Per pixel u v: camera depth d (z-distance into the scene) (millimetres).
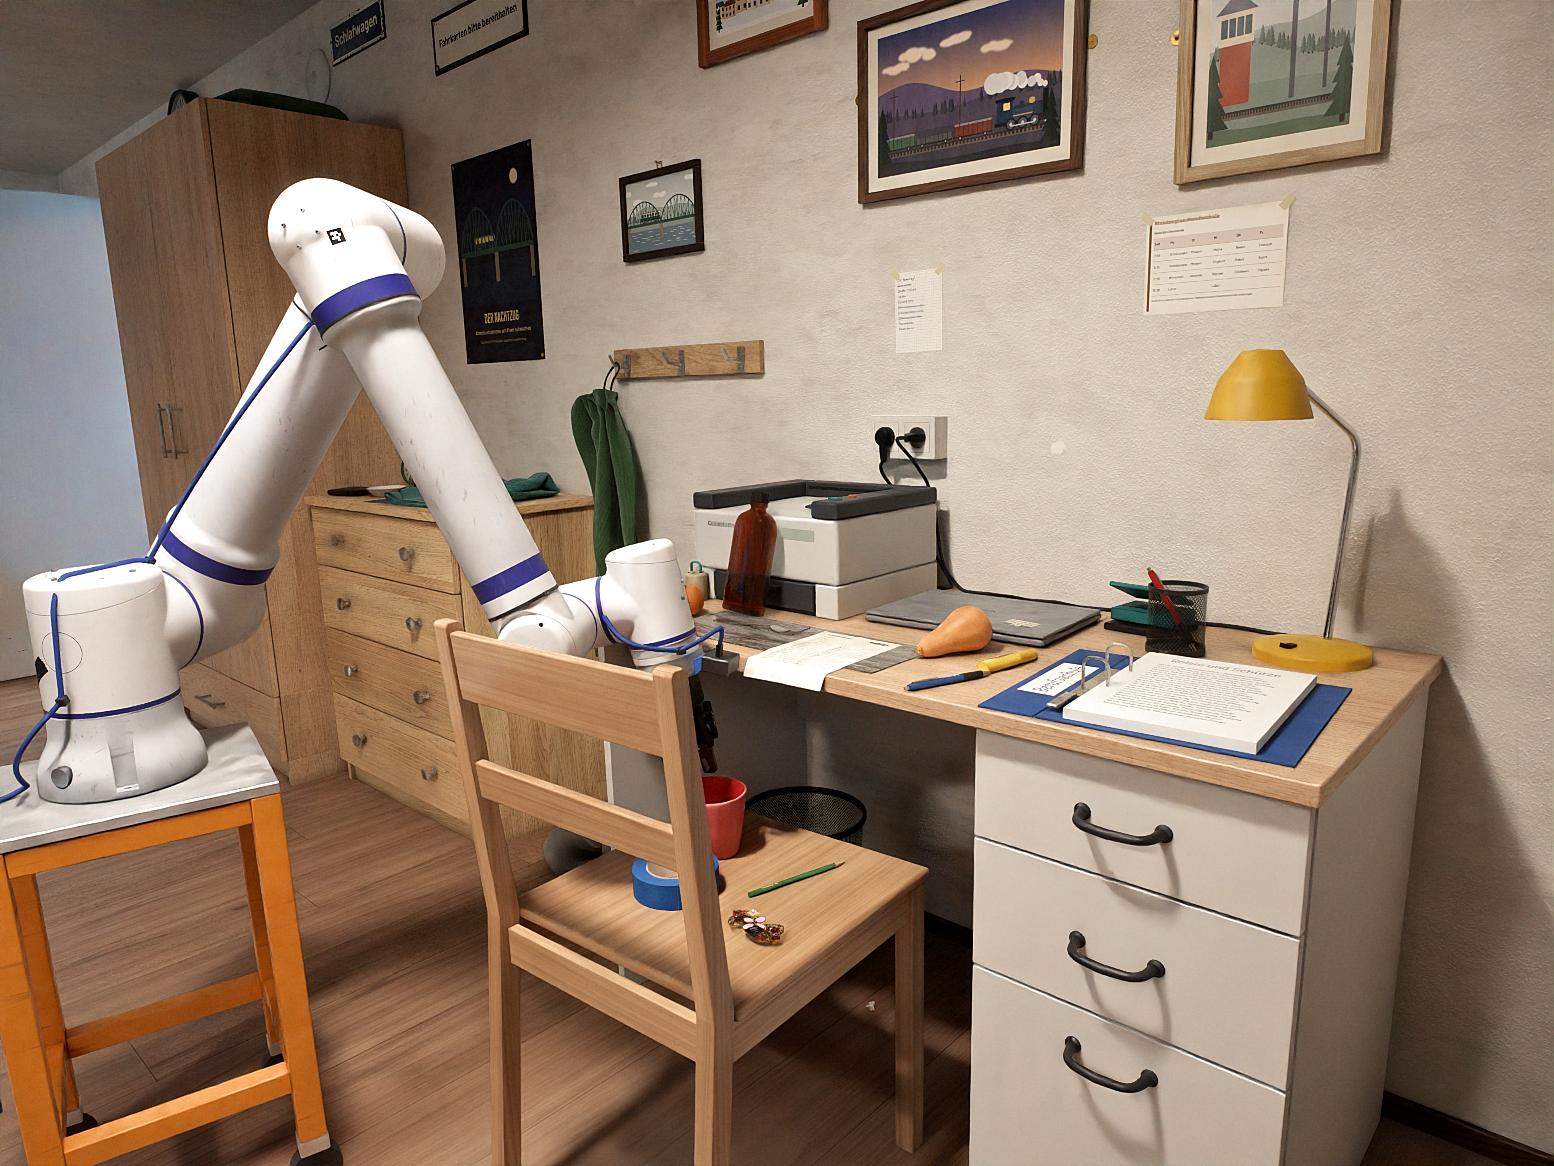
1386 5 1305
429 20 2825
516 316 2767
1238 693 1202
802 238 2049
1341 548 1384
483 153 2751
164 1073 1716
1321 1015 1131
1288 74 1405
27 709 3816
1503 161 1263
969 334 1825
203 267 2756
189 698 3479
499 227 2754
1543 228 1247
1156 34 1521
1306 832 1001
